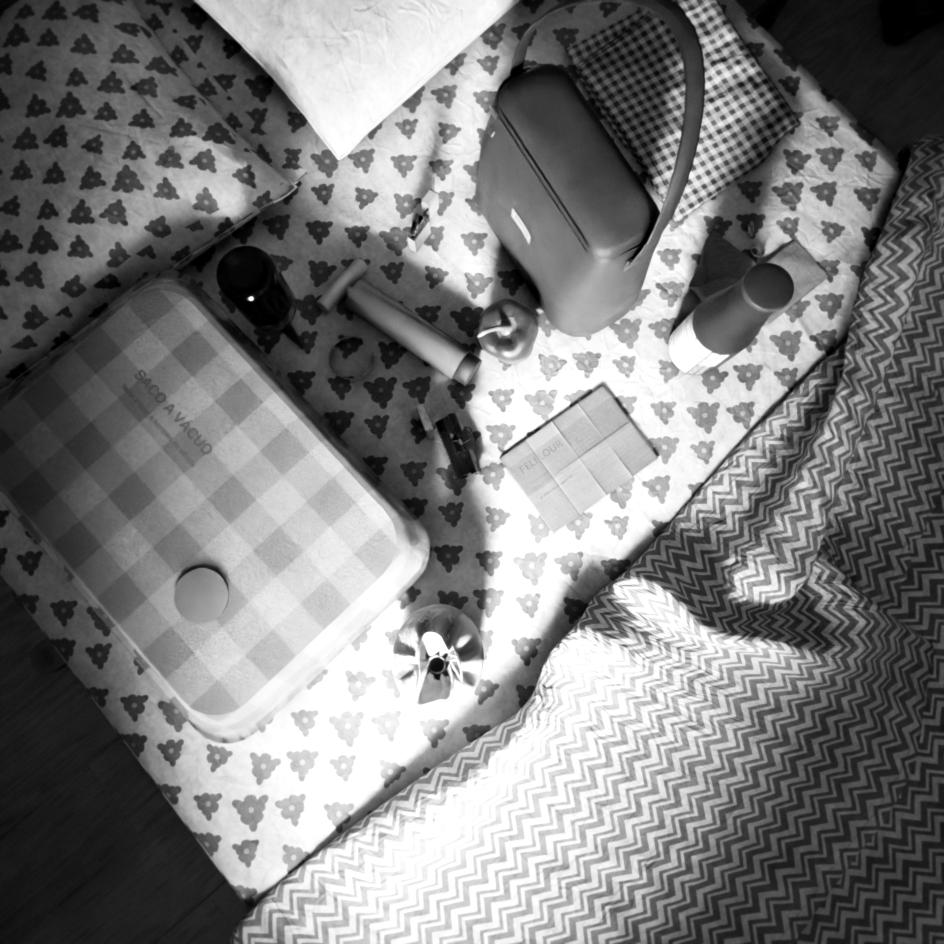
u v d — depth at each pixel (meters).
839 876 0.758
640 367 0.857
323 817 0.780
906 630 0.771
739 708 0.784
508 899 0.755
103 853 1.301
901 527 0.817
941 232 0.848
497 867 0.760
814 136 0.903
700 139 0.890
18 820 1.311
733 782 0.773
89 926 1.283
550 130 0.680
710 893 0.758
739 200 0.890
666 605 0.758
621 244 0.668
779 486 0.797
